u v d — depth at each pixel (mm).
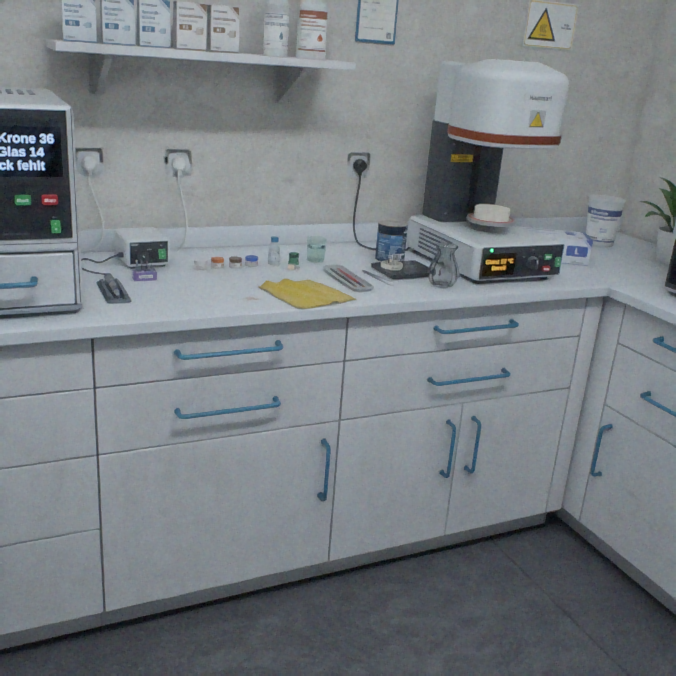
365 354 1929
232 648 1931
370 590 2177
